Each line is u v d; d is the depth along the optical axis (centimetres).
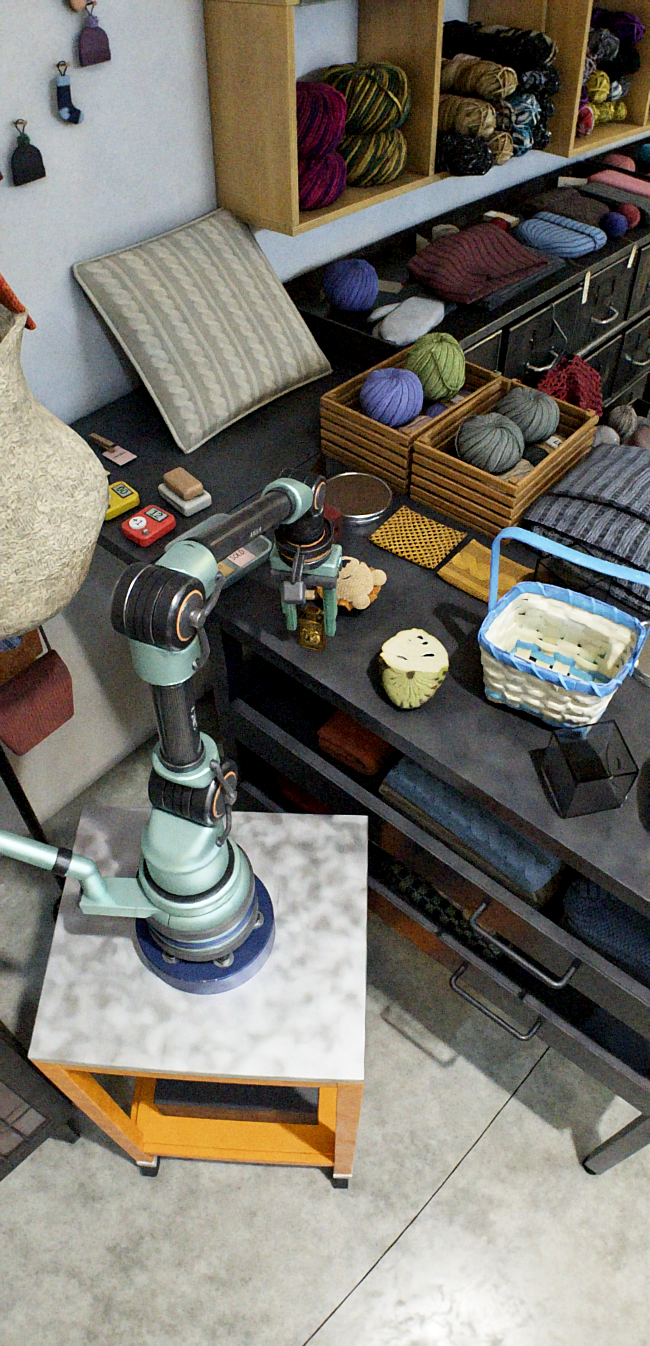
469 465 126.9
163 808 89.5
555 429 135.6
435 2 140.6
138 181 139.5
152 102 132.1
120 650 204.1
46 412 75.7
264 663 143.6
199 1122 146.8
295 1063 98.7
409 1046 176.9
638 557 118.2
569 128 179.2
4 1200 154.4
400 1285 144.7
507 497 125.3
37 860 89.6
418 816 125.2
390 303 183.4
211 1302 142.8
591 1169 155.1
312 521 96.4
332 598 107.4
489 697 109.5
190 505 135.5
